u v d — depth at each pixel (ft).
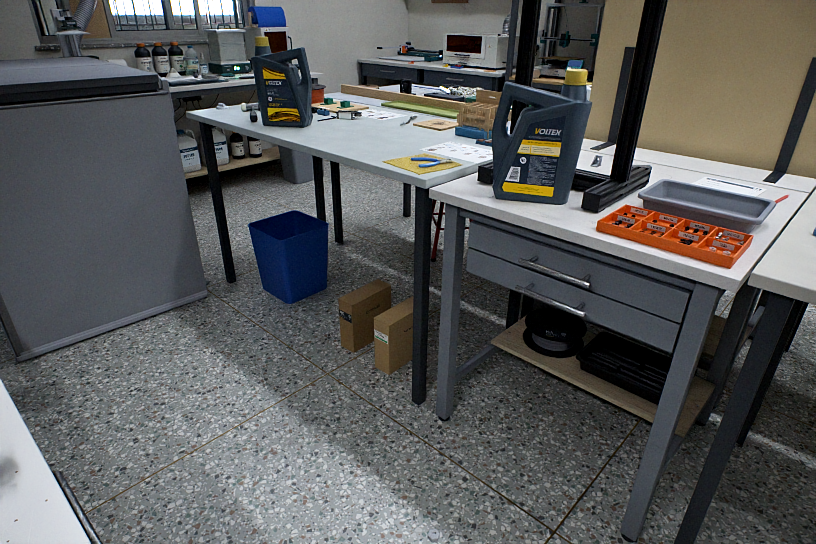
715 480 3.451
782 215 3.752
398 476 4.700
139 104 6.029
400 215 10.598
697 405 4.762
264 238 7.074
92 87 5.661
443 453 4.949
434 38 15.205
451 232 4.349
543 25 12.836
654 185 3.878
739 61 4.683
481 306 7.397
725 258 2.959
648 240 3.232
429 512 4.368
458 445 5.041
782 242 3.148
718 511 4.408
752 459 4.924
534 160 3.799
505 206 3.859
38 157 5.534
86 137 5.776
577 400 5.640
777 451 5.017
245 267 8.418
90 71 6.217
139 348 6.405
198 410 5.437
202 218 10.330
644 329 3.432
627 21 5.210
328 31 13.741
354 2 14.040
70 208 5.908
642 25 3.516
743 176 4.629
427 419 5.355
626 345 5.412
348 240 9.435
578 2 12.083
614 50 5.385
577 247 3.611
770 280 2.737
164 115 6.258
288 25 12.849
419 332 5.109
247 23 12.271
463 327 6.905
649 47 3.548
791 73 4.459
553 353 5.447
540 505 4.442
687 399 4.844
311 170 12.491
